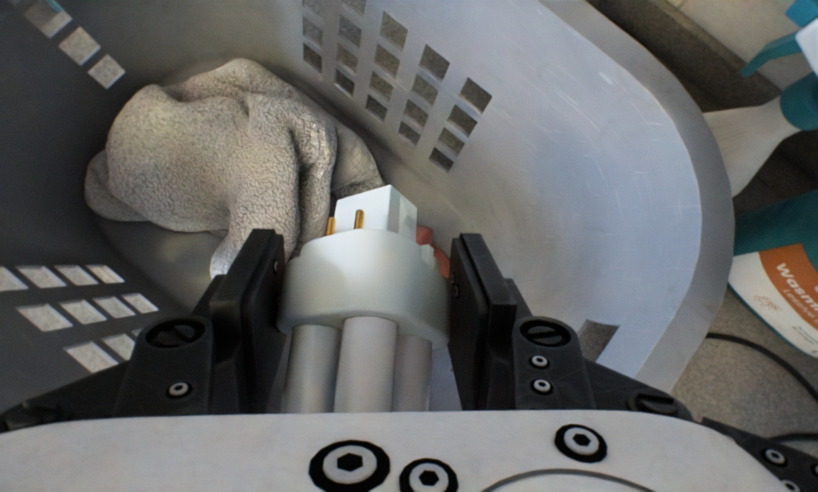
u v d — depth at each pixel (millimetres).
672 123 244
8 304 266
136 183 368
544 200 351
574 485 51
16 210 347
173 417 59
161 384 74
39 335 262
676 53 497
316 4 484
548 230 354
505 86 305
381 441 56
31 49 343
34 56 347
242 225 372
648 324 236
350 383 101
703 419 85
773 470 76
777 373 469
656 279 251
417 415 62
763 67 461
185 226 399
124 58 404
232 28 433
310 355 111
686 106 246
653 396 84
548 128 309
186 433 56
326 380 110
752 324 475
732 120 369
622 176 282
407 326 113
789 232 388
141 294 385
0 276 411
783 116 329
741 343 466
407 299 109
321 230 412
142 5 387
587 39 247
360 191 437
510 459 54
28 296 283
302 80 460
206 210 397
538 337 95
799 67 439
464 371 112
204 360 80
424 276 117
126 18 385
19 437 55
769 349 473
